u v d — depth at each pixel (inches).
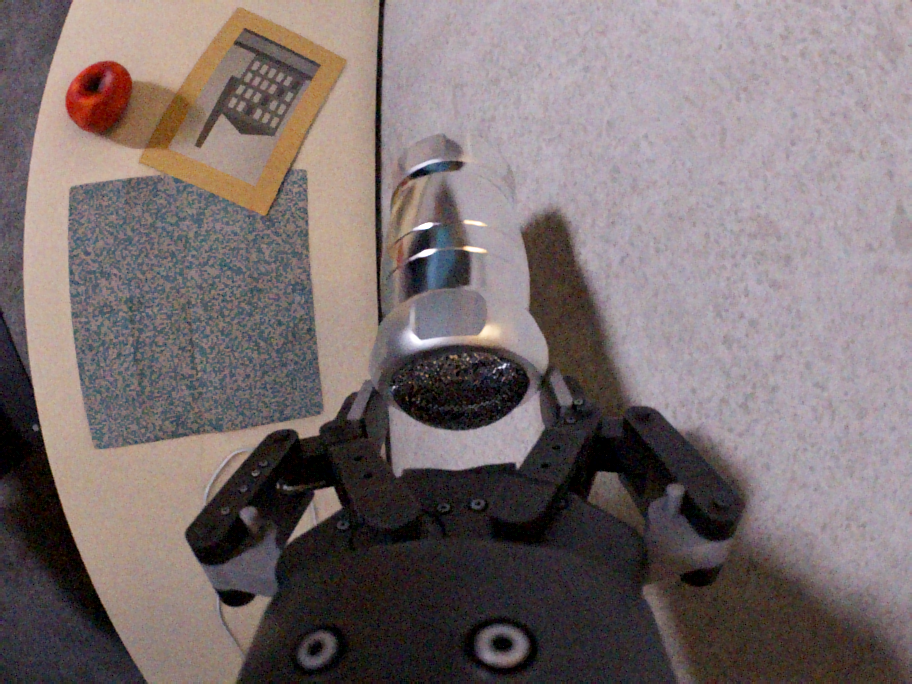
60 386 12.26
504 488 3.68
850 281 5.44
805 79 5.28
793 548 6.35
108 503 13.49
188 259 15.05
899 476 4.48
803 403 6.43
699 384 8.46
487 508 3.93
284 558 3.40
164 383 14.88
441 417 6.25
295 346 17.96
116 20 11.04
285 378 17.82
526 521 3.26
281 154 16.56
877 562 4.55
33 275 11.22
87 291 12.73
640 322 9.65
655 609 9.30
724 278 7.76
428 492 4.24
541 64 10.96
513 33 11.61
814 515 6.04
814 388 6.23
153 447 14.73
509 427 13.87
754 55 6.04
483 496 4.11
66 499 12.30
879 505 4.78
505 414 6.57
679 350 8.84
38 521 29.13
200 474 15.93
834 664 4.68
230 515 3.87
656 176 8.76
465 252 6.51
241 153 15.60
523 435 13.35
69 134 11.21
